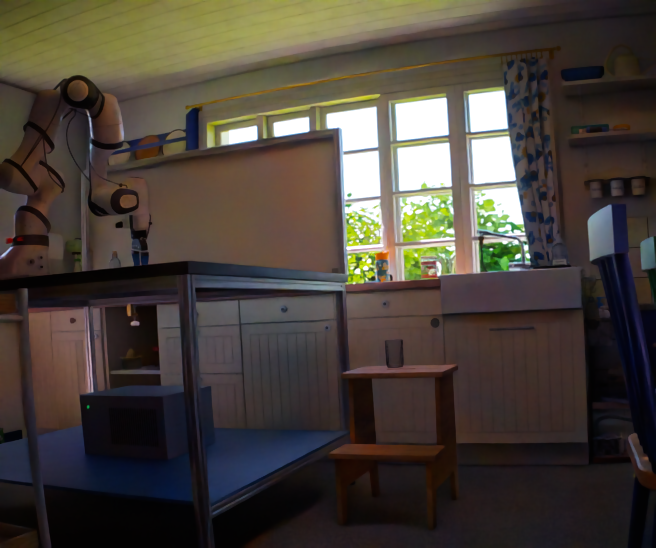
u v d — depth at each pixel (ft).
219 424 10.590
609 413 9.579
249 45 11.349
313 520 7.310
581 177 10.968
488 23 10.999
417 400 9.637
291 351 10.188
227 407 10.541
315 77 12.297
